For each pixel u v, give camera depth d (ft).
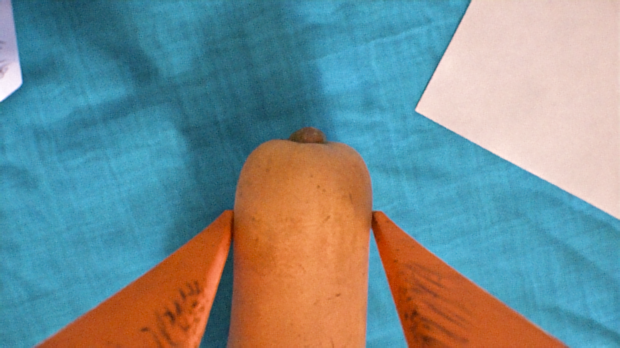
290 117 0.510
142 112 0.493
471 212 0.550
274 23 0.491
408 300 0.297
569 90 0.534
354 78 0.509
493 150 0.537
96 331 0.254
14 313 0.518
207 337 0.544
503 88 0.526
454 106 0.524
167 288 0.302
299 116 0.511
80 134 0.491
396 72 0.513
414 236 0.549
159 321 0.264
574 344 0.594
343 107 0.514
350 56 0.505
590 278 0.580
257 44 0.494
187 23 0.484
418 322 0.272
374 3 0.498
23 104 0.482
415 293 0.298
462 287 0.305
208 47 0.490
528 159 0.543
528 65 0.524
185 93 0.494
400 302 0.319
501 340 0.248
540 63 0.525
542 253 0.568
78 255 0.514
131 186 0.506
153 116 0.495
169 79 0.490
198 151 0.506
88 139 0.493
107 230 0.512
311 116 0.512
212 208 0.519
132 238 0.516
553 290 0.578
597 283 0.582
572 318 0.588
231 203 0.520
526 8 0.512
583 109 0.539
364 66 0.508
